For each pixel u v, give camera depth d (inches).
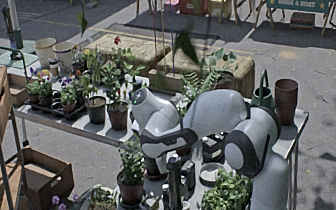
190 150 95.43
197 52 12.58
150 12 272.11
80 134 107.07
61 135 165.44
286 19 249.24
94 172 145.19
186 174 83.63
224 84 105.41
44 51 134.42
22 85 127.08
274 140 55.20
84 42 242.55
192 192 84.46
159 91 118.39
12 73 127.69
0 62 143.59
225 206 73.45
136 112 65.37
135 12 279.09
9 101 106.81
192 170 84.13
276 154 54.12
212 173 88.54
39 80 110.38
